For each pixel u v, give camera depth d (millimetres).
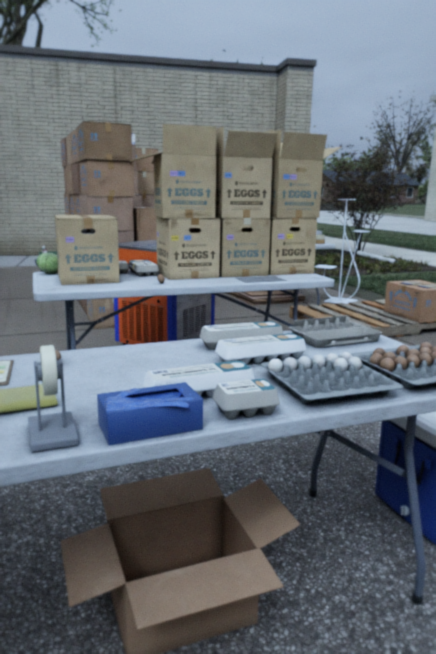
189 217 3189
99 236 2993
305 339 1916
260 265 3435
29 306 5798
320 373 1518
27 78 9373
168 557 1782
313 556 1899
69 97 9582
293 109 9848
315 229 3520
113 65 9600
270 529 1606
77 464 1096
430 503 1965
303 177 3407
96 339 4575
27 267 8620
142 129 9967
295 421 1280
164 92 9898
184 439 1177
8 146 9573
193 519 1783
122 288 2929
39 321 5156
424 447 1971
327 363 1577
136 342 4174
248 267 3409
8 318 5251
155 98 9882
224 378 1389
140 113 9892
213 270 3322
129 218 4771
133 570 1743
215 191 3196
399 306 5115
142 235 4785
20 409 1287
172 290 2993
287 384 1414
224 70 10011
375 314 5183
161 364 1662
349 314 5182
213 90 10059
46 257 3290
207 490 1821
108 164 4593
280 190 3362
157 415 1160
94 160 4543
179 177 3115
